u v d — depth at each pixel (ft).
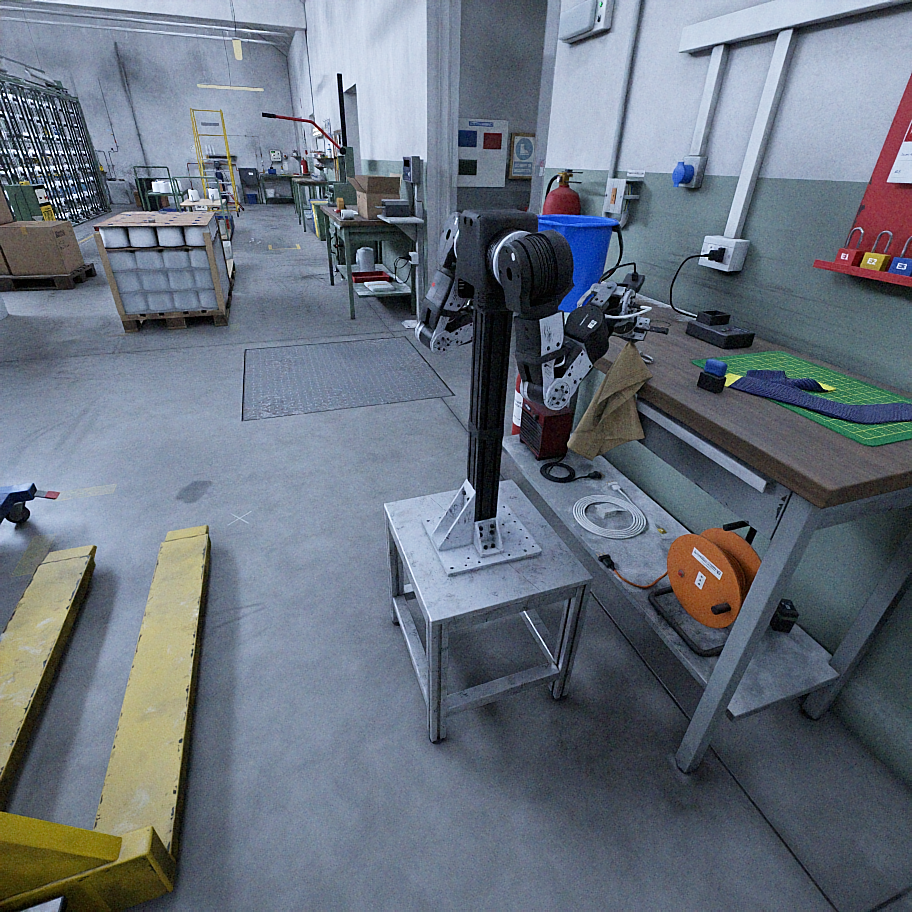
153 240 13.177
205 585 5.566
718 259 4.779
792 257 4.335
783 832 3.773
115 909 3.168
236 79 46.195
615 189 5.957
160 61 43.935
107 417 9.370
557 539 4.269
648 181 5.801
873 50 3.563
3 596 5.575
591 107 6.564
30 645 4.710
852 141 3.772
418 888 3.431
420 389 10.864
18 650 4.660
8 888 2.769
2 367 11.375
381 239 14.681
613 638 5.279
